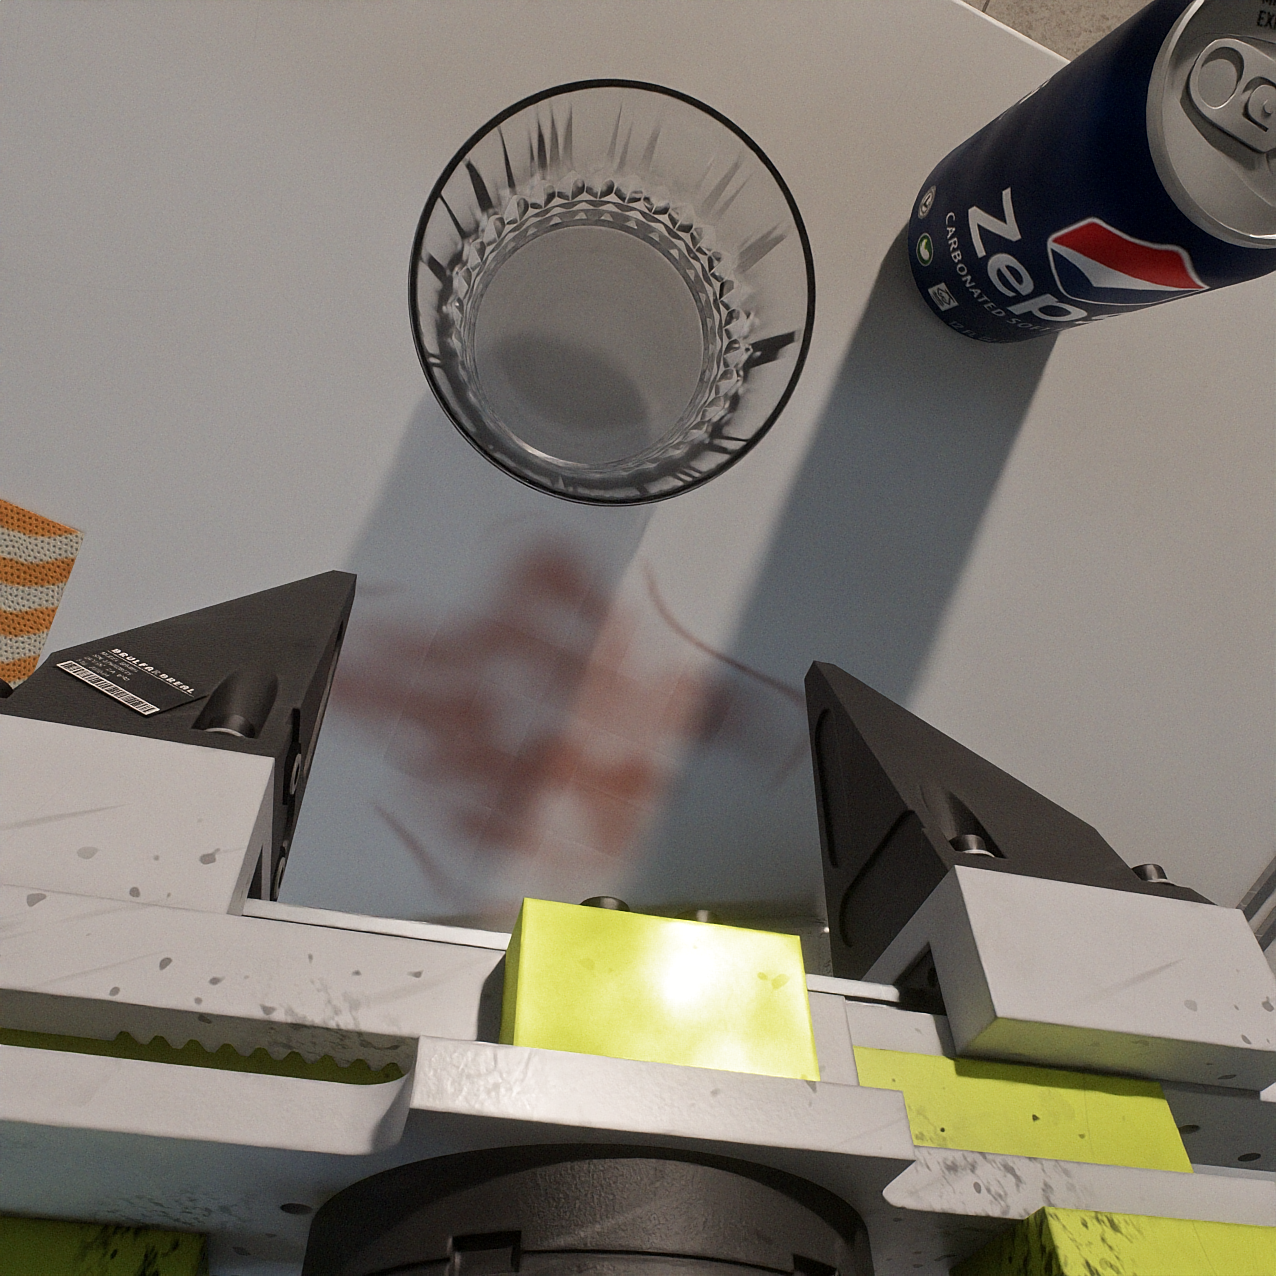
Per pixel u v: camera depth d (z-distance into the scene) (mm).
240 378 298
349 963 100
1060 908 129
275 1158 89
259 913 119
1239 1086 128
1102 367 321
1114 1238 96
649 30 294
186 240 291
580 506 313
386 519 308
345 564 309
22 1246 98
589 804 327
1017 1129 115
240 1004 94
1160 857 348
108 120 285
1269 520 333
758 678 326
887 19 300
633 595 318
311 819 319
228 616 150
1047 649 333
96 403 296
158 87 285
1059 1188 102
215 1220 100
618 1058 89
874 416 317
